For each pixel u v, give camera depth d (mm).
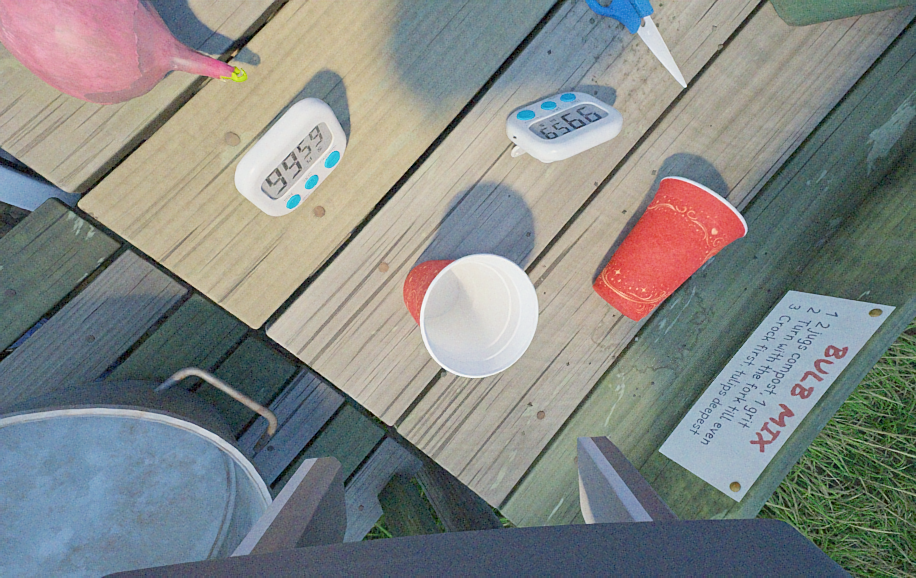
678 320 527
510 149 437
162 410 480
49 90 332
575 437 506
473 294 416
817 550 71
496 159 434
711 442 501
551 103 424
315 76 379
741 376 526
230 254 377
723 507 458
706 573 66
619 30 455
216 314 696
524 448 488
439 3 401
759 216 541
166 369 687
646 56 468
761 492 453
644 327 521
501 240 447
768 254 553
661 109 482
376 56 391
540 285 468
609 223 483
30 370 642
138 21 293
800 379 486
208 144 362
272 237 384
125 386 610
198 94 357
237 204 373
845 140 561
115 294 656
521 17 424
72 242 635
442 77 409
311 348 405
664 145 490
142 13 296
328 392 762
